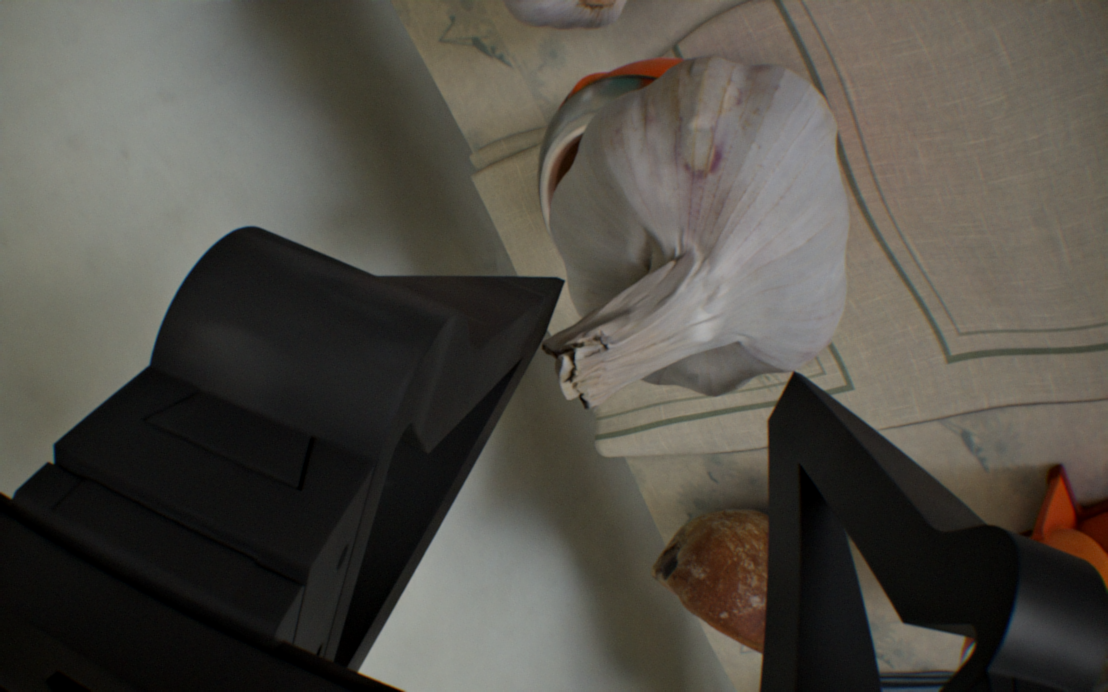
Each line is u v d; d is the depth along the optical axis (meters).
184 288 0.058
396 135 0.657
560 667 0.716
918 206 0.272
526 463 0.711
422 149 0.672
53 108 0.481
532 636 0.698
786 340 0.118
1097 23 0.169
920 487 0.083
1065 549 0.224
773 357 0.120
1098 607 0.051
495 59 0.385
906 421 0.327
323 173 0.611
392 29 0.664
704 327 0.111
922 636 0.379
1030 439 0.276
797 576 0.098
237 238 0.061
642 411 0.448
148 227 0.522
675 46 0.312
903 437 0.334
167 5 0.537
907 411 0.324
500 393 0.109
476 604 0.663
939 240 0.272
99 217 0.501
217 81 0.561
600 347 0.098
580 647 0.734
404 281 0.090
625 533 0.783
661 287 0.109
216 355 0.057
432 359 0.059
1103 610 0.050
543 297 0.108
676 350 0.110
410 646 0.620
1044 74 0.194
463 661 0.650
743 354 0.119
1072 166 0.203
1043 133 0.208
